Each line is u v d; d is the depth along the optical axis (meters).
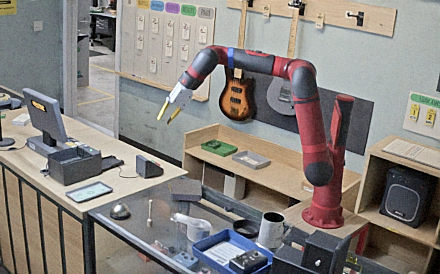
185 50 4.159
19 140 2.514
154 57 4.465
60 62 5.632
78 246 2.009
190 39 4.109
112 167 2.289
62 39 5.497
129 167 2.305
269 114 3.738
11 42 5.078
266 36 3.604
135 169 2.289
